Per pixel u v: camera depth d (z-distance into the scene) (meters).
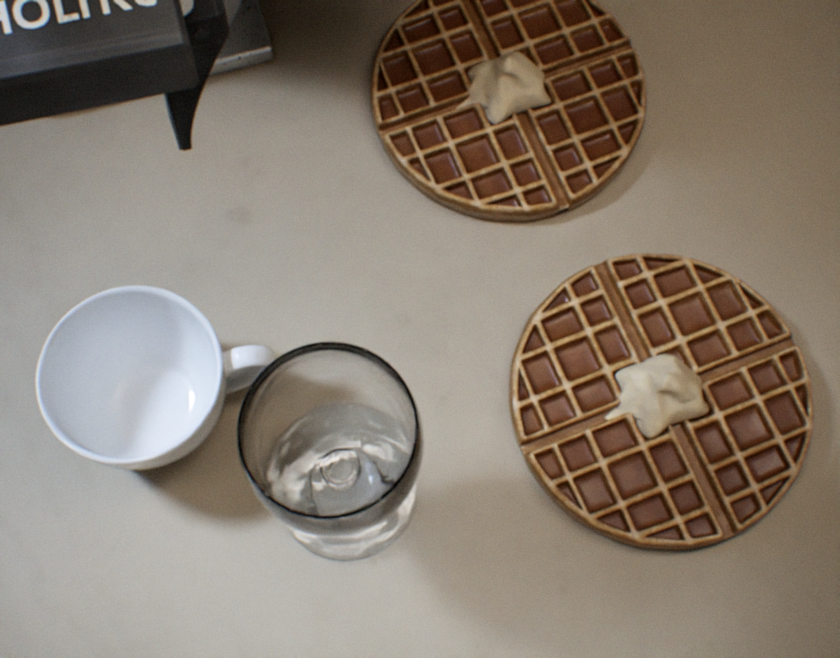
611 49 0.697
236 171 0.679
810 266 0.665
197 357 0.620
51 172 0.676
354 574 0.601
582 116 0.682
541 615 0.596
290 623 0.592
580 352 0.632
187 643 0.588
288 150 0.684
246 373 0.606
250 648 0.588
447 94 0.685
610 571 0.604
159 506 0.611
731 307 0.643
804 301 0.658
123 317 0.604
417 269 0.660
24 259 0.657
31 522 0.607
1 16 0.253
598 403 0.623
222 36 0.357
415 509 0.613
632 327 0.639
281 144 0.685
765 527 0.614
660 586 0.602
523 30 0.695
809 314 0.655
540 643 0.591
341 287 0.655
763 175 0.684
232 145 0.684
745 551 0.609
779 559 0.608
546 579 0.602
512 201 0.662
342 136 0.688
